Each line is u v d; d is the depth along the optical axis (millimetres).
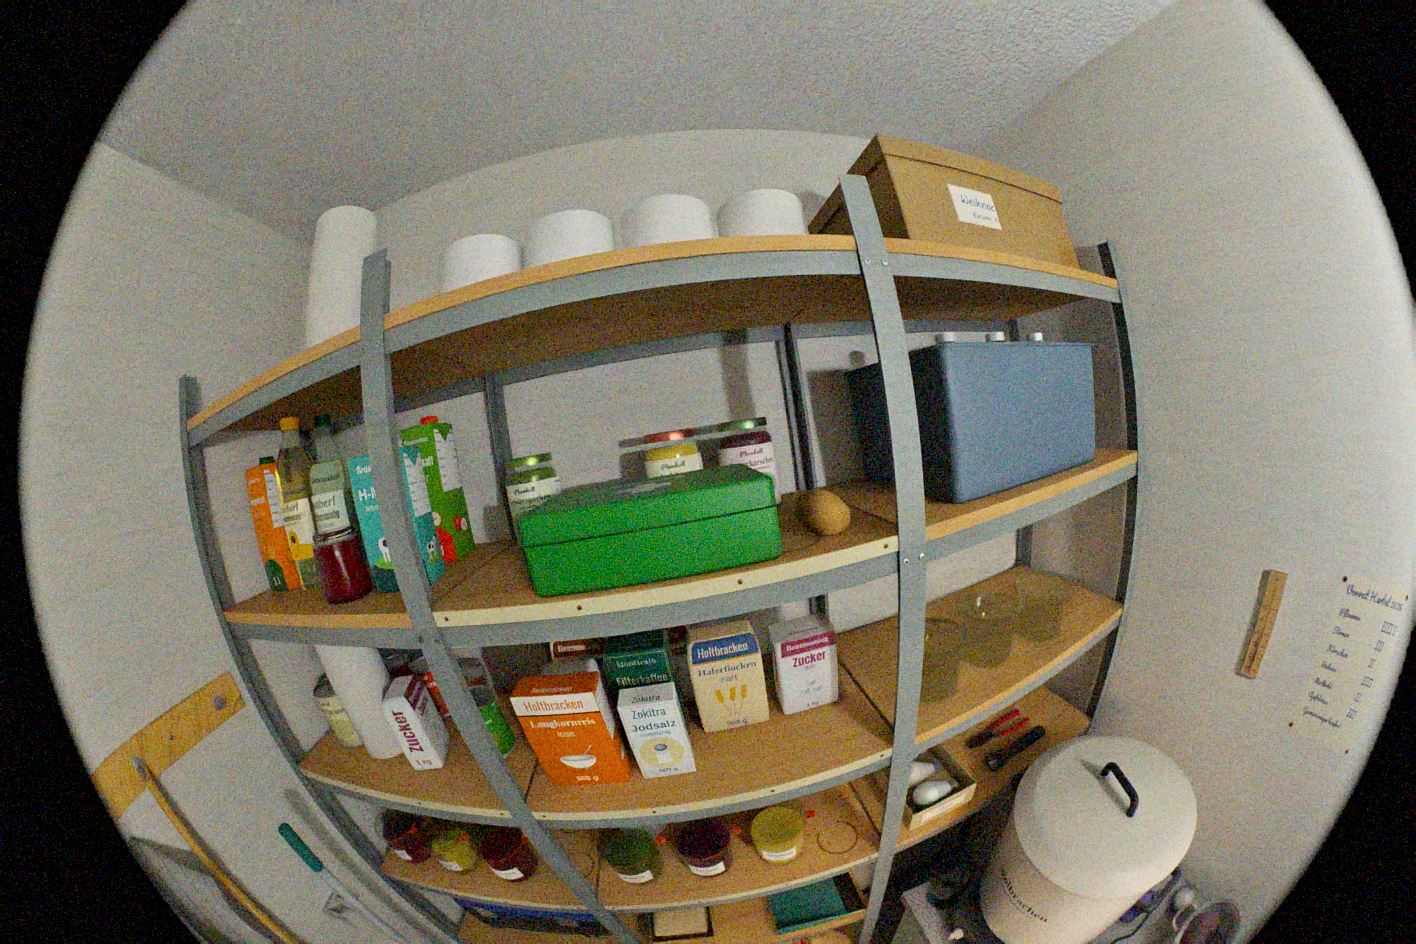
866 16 336
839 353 719
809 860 468
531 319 411
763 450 564
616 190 632
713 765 450
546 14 280
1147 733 389
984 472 436
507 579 419
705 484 382
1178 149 213
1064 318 616
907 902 450
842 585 385
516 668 677
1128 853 167
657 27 355
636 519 358
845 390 726
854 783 635
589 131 578
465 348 442
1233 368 259
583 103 495
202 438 239
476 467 640
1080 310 567
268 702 294
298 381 277
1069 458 465
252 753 218
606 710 438
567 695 403
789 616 748
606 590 362
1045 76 361
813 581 379
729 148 654
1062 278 408
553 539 348
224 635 254
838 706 534
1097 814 259
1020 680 453
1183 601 375
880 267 359
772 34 390
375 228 387
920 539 389
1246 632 222
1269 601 185
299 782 287
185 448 225
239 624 267
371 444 299
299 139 251
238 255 307
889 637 694
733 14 344
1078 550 662
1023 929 218
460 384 605
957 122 584
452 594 375
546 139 564
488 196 592
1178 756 289
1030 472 451
